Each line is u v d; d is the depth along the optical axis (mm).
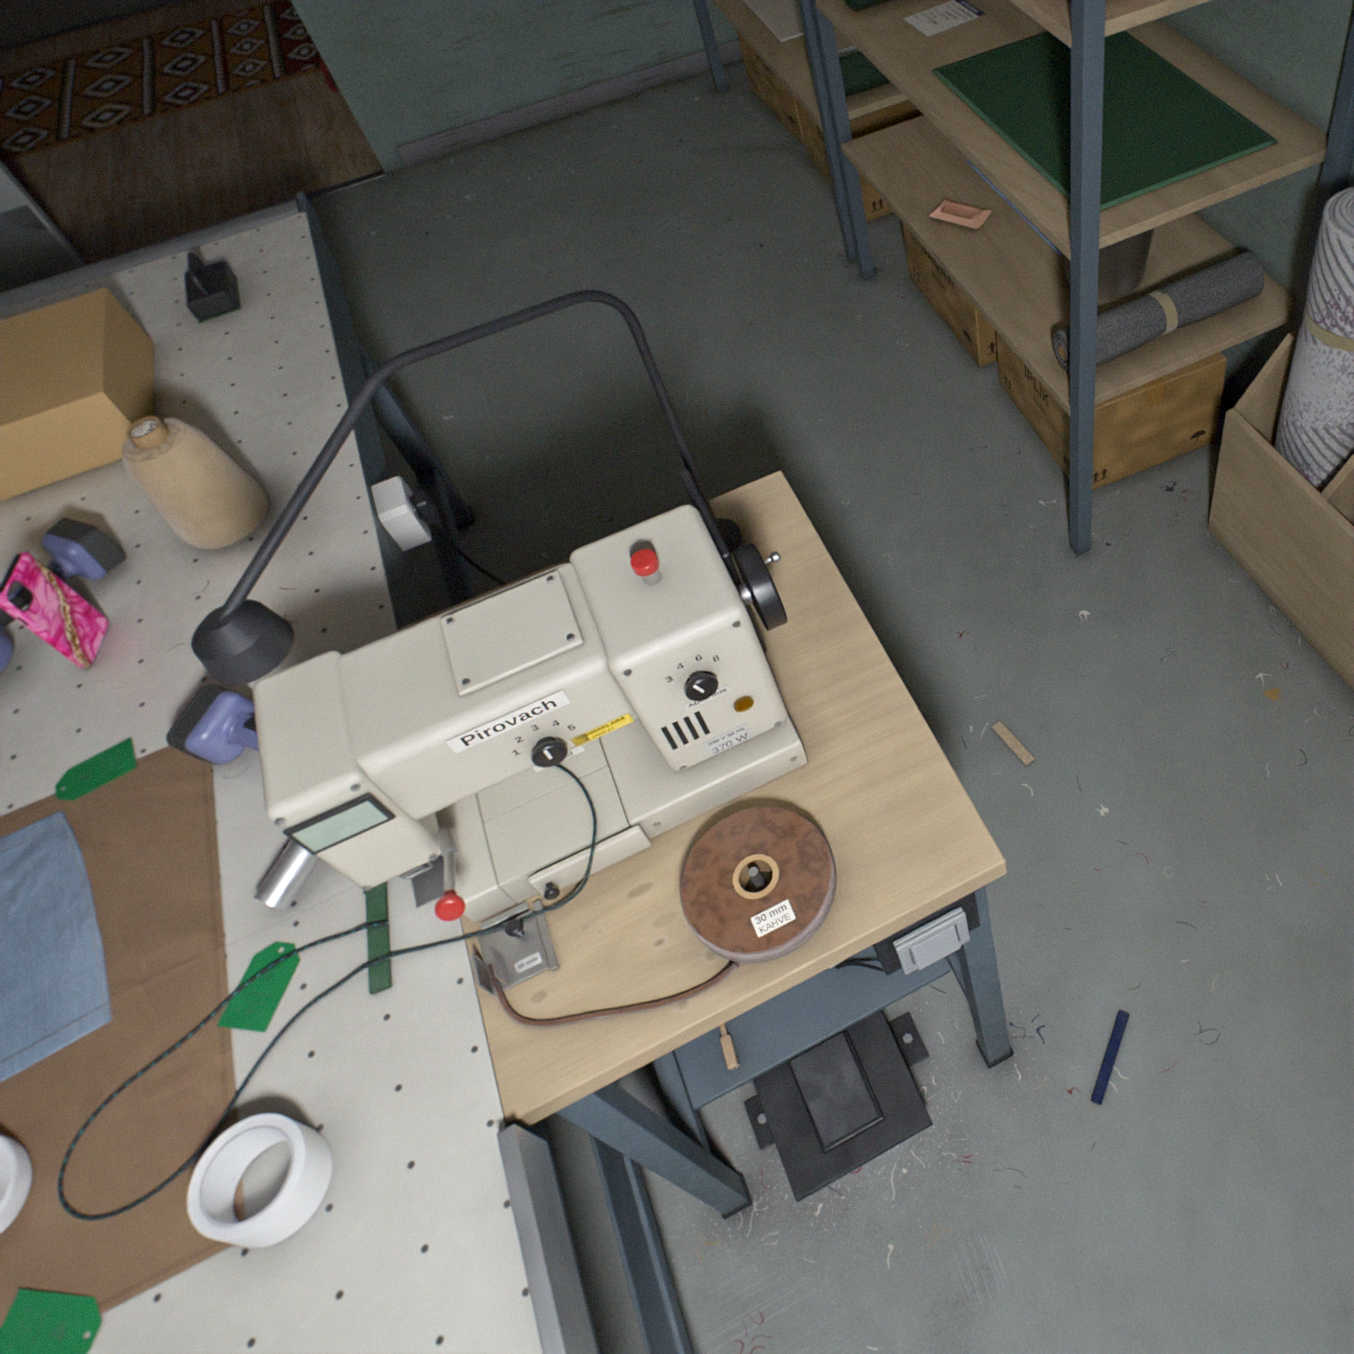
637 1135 1260
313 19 3275
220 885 1202
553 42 3623
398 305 3192
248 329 1834
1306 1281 1558
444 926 1152
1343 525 1938
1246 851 1957
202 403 1724
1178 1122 1698
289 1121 997
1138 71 2134
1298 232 2142
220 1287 963
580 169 3570
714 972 1097
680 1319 1447
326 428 1661
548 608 1050
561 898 1160
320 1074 1068
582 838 1146
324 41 3327
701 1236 1657
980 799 2063
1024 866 1975
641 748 1207
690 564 1077
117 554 1498
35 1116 1066
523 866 1132
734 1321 1587
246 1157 1015
